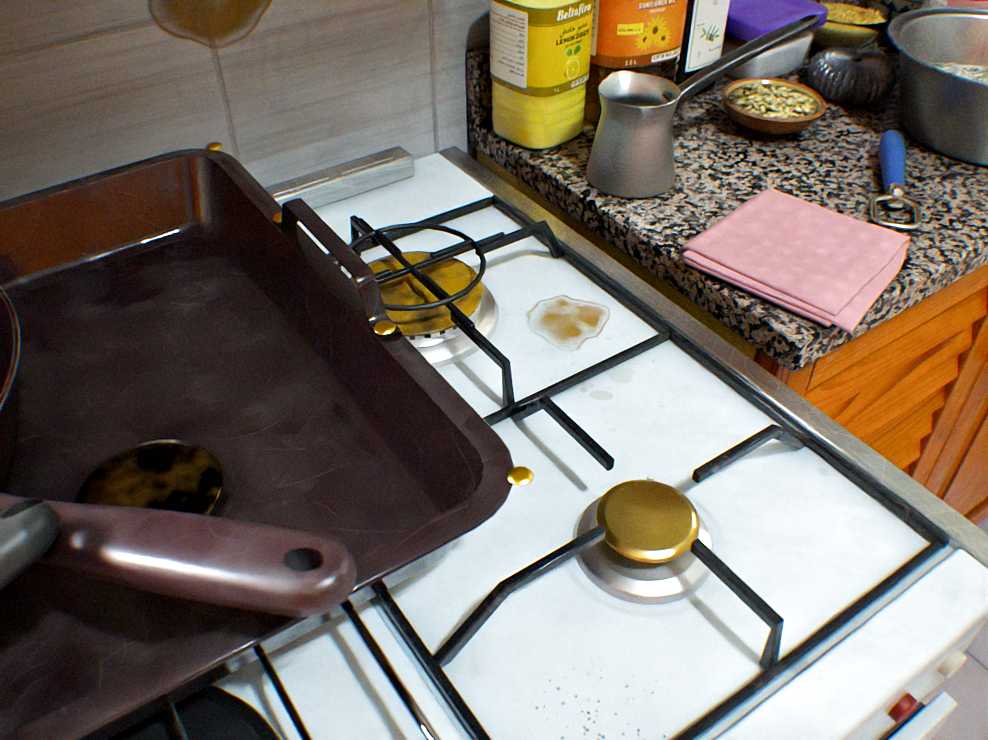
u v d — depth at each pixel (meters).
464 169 0.777
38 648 0.380
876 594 0.438
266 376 0.517
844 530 0.479
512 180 0.855
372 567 0.350
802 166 0.787
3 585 0.297
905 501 0.487
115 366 0.524
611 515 0.456
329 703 0.404
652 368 0.582
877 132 0.840
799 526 0.481
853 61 0.892
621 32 0.767
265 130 0.748
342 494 0.448
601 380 0.573
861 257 0.652
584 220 0.760
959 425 1.013
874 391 0.808
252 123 0.737
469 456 0.406
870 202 0.725
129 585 0.311
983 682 1.317
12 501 0.347
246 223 0.583
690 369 0.581
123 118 0.672
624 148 0.720
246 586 0.288
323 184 0.719
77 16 0.612
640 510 0.457
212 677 0.357
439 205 0.731
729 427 0.540
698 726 0.386
